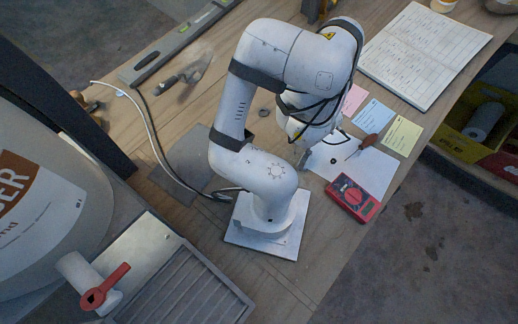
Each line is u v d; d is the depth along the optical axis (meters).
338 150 0.826
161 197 0.748
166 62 0.941
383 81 0.922
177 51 0.958
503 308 1.532
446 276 1.574
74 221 0.357
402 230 1.671
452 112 1.766
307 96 0.544
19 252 0.313
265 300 0.655
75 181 0.354
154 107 0.865
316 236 0.720
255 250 0.701
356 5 1.097
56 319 0.494
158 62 0.916
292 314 0.645
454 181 1.816
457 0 1.060
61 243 0.353
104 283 0.343
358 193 0.749
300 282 0.674
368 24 1.055
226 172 0.489
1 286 0.343
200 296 0.649
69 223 0.350
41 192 0.302
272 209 0.539
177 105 0.872
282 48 0.397
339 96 0.501
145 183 0.762
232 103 0.448
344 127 0.862
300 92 0.535
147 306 0.637
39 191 0.300
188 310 0.636
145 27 2.280
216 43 0.986
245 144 0.494
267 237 0.682
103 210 0.416
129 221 0.450
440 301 1.521
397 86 0.916
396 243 1.637
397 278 1.558
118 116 0.847
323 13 0.994
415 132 0.862
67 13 2.288
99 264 0.670
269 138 0.836
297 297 0.660
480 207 1.750
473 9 1.094
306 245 0.710
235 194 0.759
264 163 0.475
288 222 0.645
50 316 0.491
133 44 2.200
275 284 0.670
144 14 2.341
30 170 0.288
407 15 1.058
